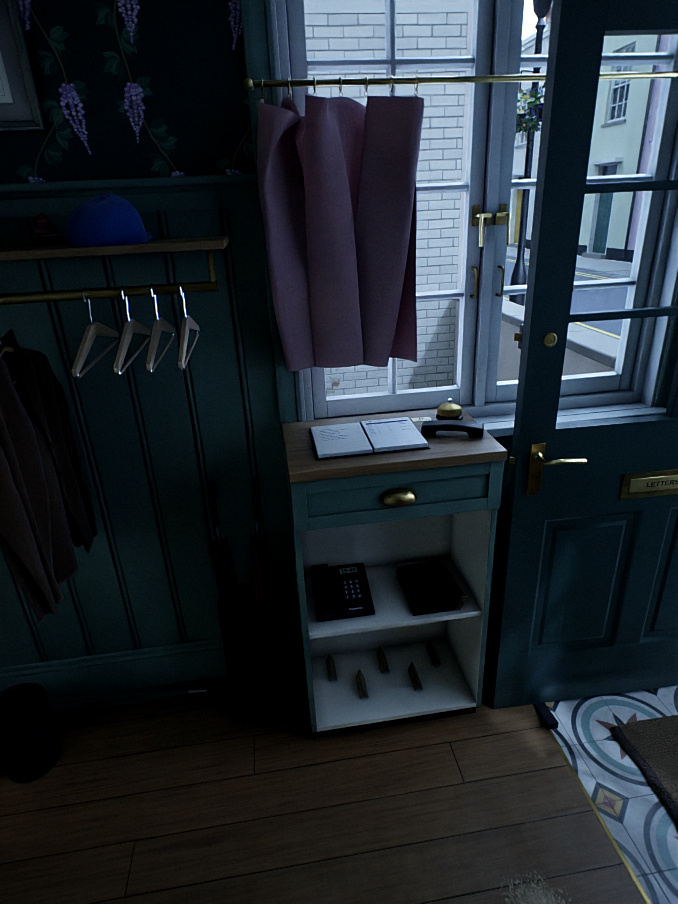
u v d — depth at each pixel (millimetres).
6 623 1990
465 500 1555
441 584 1833
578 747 1855
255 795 1752
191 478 1869
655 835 1591
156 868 1569
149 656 2117
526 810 1672
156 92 1426
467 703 1920
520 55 1583
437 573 1888
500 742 1885
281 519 1984
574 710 1989
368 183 1498
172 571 2007
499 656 1898
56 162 1455
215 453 1846
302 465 1466
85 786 1805
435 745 1885
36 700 1906
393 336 1630
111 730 1998
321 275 1518
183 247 1306
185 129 1467
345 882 1515
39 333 1616
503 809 1677
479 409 1990
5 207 1467
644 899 1448
